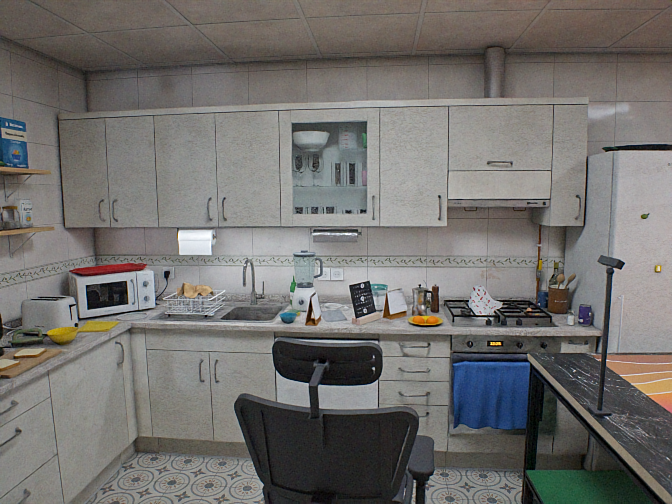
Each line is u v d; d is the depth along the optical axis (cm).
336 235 293.6
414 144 267.7
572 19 228.5
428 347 252.9
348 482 130.7
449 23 237.0
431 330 250.6
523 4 211.6
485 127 262.5
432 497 243.8
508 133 261.6
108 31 239.6
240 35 252.6
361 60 296.7
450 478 260.6
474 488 250.7
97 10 212.2
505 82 289.3
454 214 302.4
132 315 284.7
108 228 327.9
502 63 269.4
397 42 267.1
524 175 263.7
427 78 293.9
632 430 147.0
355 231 293.0
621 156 225.8
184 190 284.8
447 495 245.2
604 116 285.6
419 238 306.6
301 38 259.2
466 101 261.7
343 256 313.1
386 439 125.0
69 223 295.3
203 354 269.9
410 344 256.7
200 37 254.1
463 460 268.5
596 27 238.6
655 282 231.3
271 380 267.6
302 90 302.7
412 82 295.1
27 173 241.5
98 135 286.3
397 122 267.2
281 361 135.7
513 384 244.5
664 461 128.3
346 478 130.3
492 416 248.0
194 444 284.9
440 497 243.7
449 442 261.3
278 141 275.4
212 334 267.8
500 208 299.0
